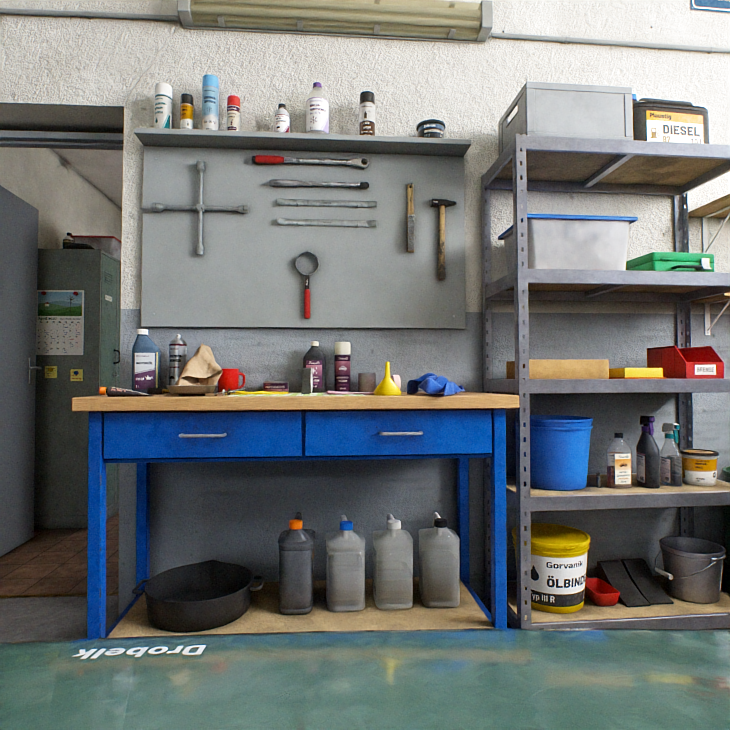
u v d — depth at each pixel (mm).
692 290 2160
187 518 2057
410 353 2152
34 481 3304
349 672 329
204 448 1590
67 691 301
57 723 262
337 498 2109
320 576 2093
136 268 2065
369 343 2138
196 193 2072
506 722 263
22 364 2978
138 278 2065
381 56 2175
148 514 1993
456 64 2201
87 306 3363
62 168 3879
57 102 2056
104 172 4135
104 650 367
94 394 3351
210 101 2012
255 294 2081
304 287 2098
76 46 2069
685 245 2238
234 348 2088
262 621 1700
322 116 2039
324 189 2117
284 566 1746
